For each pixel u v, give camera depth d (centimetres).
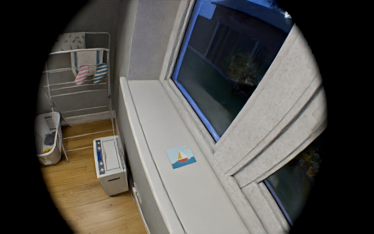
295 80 17.1
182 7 39.9
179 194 31.1
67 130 125.0
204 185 35.0
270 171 25.7
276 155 23.5
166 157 37.3
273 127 22.3
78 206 83.6
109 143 87.6
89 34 83.1
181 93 53.9
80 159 112.2
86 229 74.4
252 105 26.0
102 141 86.4
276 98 20.9
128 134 73.0
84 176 103.5
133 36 43.5
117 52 89.7
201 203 31.1
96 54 88.2
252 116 26.2
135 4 37.2
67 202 80.7
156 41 49.8
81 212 81.7
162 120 46.8
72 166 103.6
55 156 90.3
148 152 36.4
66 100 110.1
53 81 88.4
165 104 53.5
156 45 51.2
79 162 109.7
